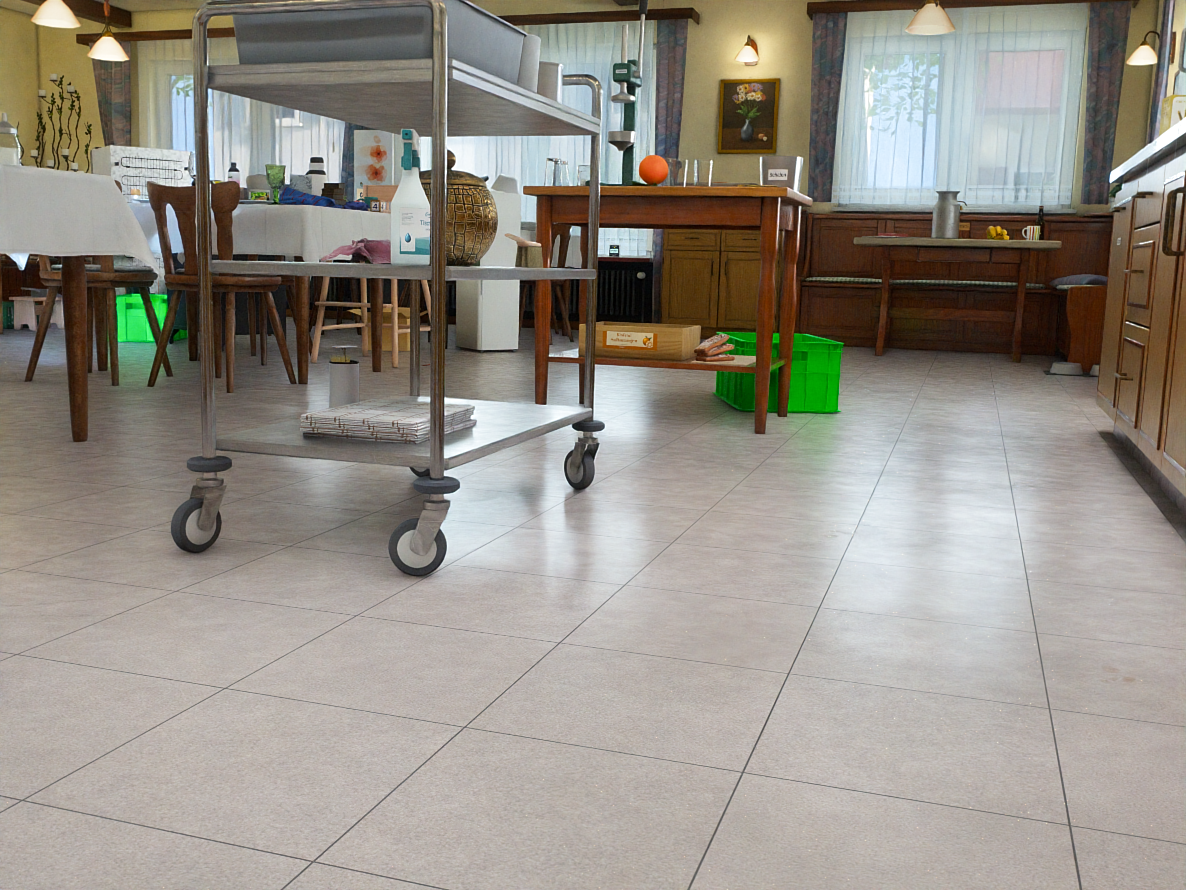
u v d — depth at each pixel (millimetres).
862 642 1704
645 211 3852
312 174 5314
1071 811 1183
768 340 3770
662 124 8923
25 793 1160
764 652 1647
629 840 1098
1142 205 3281
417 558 1982
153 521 2348
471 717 1384
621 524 2436
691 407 4498
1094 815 1175
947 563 2182
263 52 2028
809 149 8596
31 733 1304
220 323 4984
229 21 10194
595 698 1455
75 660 1540
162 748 1274
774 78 8777
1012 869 1064
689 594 1929
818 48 8488
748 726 1380
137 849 1057
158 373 5223
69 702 1396
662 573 2056
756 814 1158
